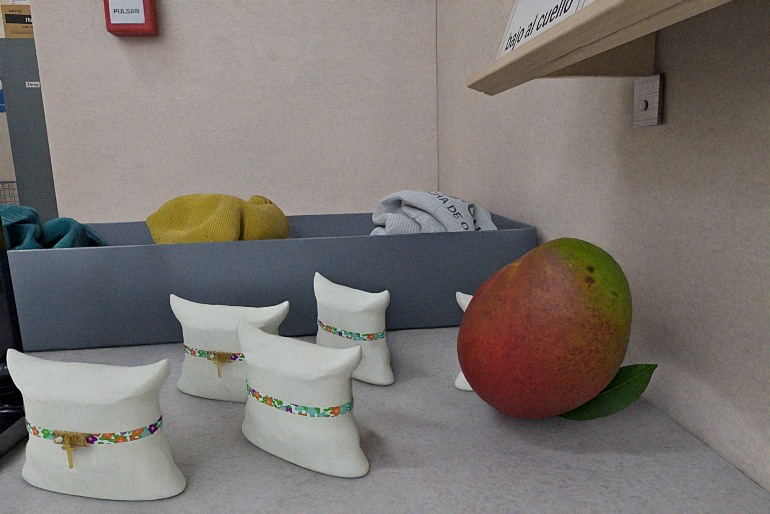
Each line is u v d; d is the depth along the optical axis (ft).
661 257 1.319
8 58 11.781
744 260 1.053
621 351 1.114
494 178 2.635
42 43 3.564
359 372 1.545
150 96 3.690
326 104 3.819
